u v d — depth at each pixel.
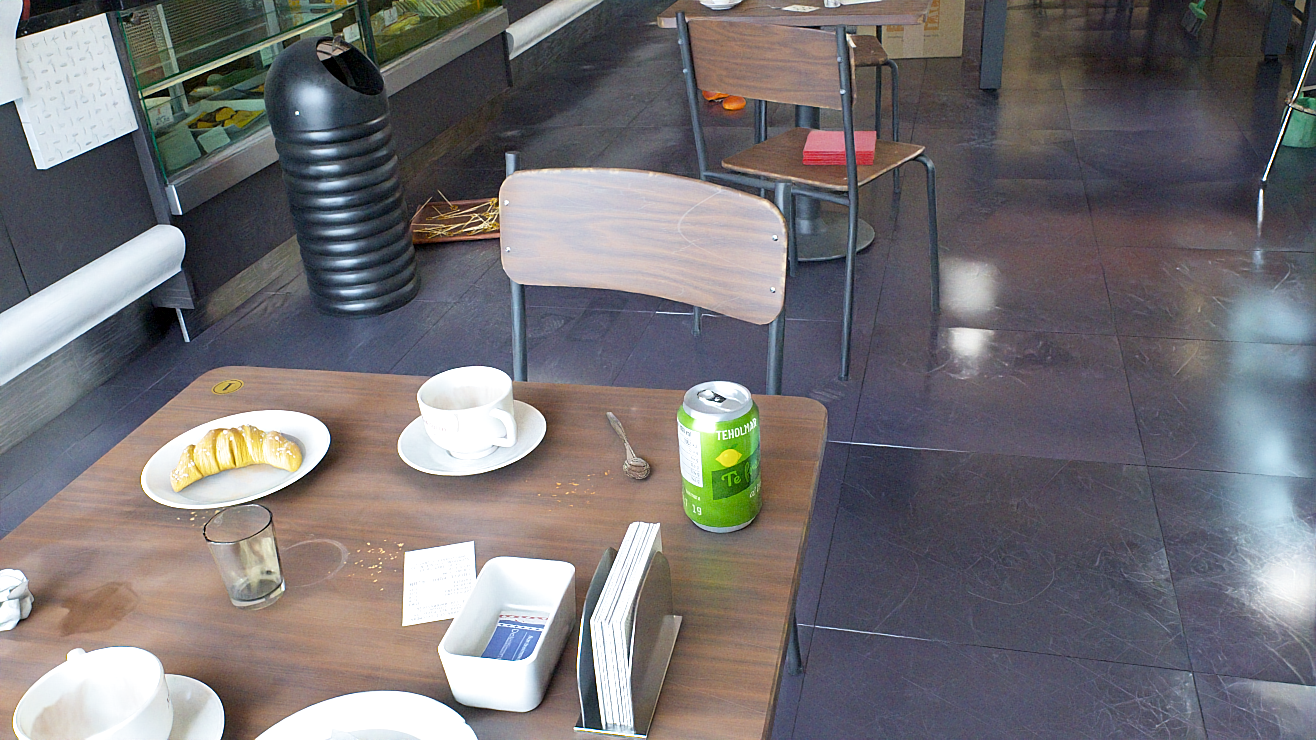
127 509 1.014
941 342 2.815
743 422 0.877
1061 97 4.724
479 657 0.801
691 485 0.907
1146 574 1.979
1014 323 2.883
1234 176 3.738
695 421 0.878
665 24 2.942
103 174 2.746
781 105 4.899
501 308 3.175
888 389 2.622
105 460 1.094
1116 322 2.850
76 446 2.634
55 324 2.545
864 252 3.366
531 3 5.345
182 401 1.194
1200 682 1.744
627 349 2.895
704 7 3.021
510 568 0.833
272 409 1.165
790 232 3.161
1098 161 3.963
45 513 1.017
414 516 0.975
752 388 2.668
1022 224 3.482
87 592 0.909
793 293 3.136
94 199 2.723
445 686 0.787
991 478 2.272
